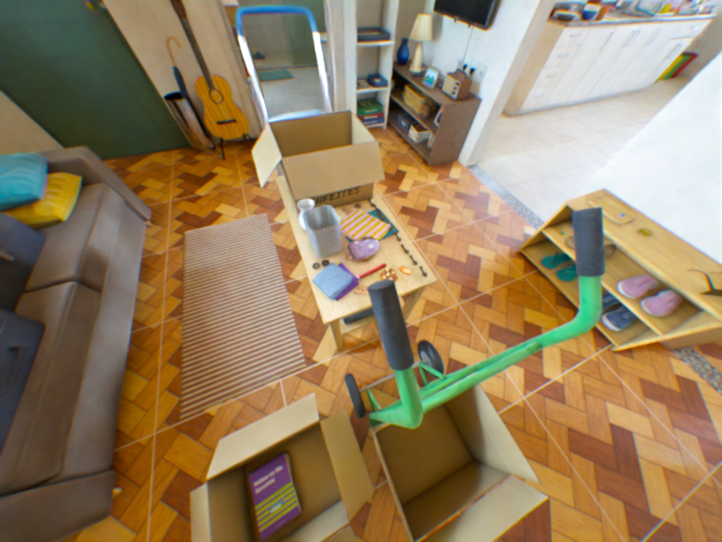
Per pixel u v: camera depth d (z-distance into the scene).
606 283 1.252
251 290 1.446
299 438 1.037
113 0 1.516
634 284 1.188
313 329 1.326
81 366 0.878
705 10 2.942
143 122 2.041
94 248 1.103
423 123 2.150
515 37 1.568
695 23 2.952
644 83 3.508
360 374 1.201
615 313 1.338
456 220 1.885
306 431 1.052
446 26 2.031
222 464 0.772
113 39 1.636
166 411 1.078
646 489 0.988
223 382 1.150
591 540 0.897
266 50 4.163
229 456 0.794
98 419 0.899
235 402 1.109
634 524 0.927
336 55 2.200
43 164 1.115
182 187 1.983
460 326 1.371
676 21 2.803
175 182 2.017
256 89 1.177
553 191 2.159
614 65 2.971
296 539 0.782
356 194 1.102
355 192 1.089
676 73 4.187
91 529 0.862
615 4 2.843
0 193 0.951
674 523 0.933
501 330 1.367
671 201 1.160
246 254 1.601
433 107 2.271
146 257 1.561
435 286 1.521
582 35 2.449
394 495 0.640
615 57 2.874
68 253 1.030
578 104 3.375
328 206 1.091
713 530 0.926
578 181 2.267
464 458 1.016
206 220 1.775
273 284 1.475
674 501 0.970
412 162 2.341
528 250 1.653
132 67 1.771
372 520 0.904
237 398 1.118
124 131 2.038
